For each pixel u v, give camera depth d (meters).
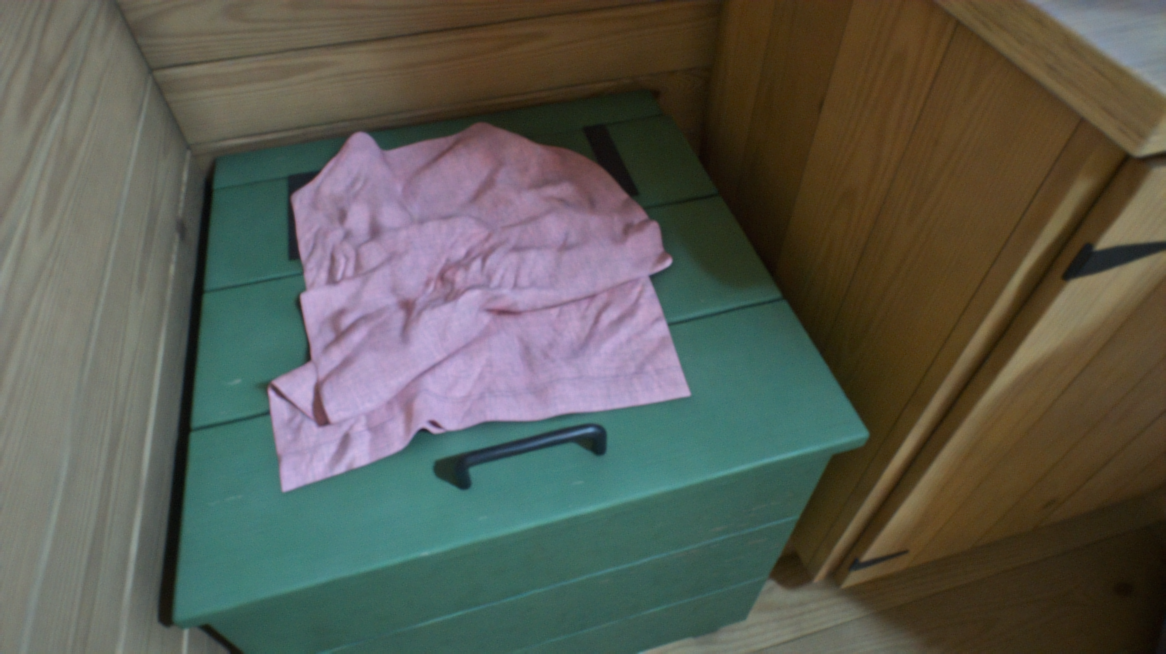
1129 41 0.408
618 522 0.614
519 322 0.656
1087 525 1.121
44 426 0.434
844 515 0.831
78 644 0.422
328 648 0.640
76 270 0.511
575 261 0.674
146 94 0.723
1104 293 0.526
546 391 0.600
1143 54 0.399
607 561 0.674
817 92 0.706
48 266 0.476
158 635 0.516
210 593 0.497
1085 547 1.098
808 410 0.598
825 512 0.877
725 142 0.941
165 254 0.681
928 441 0.692
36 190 0.481
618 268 0.679
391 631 0.658
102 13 0.653
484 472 0.559
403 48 0.803
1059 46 0.427
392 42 0.795
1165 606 1.040
